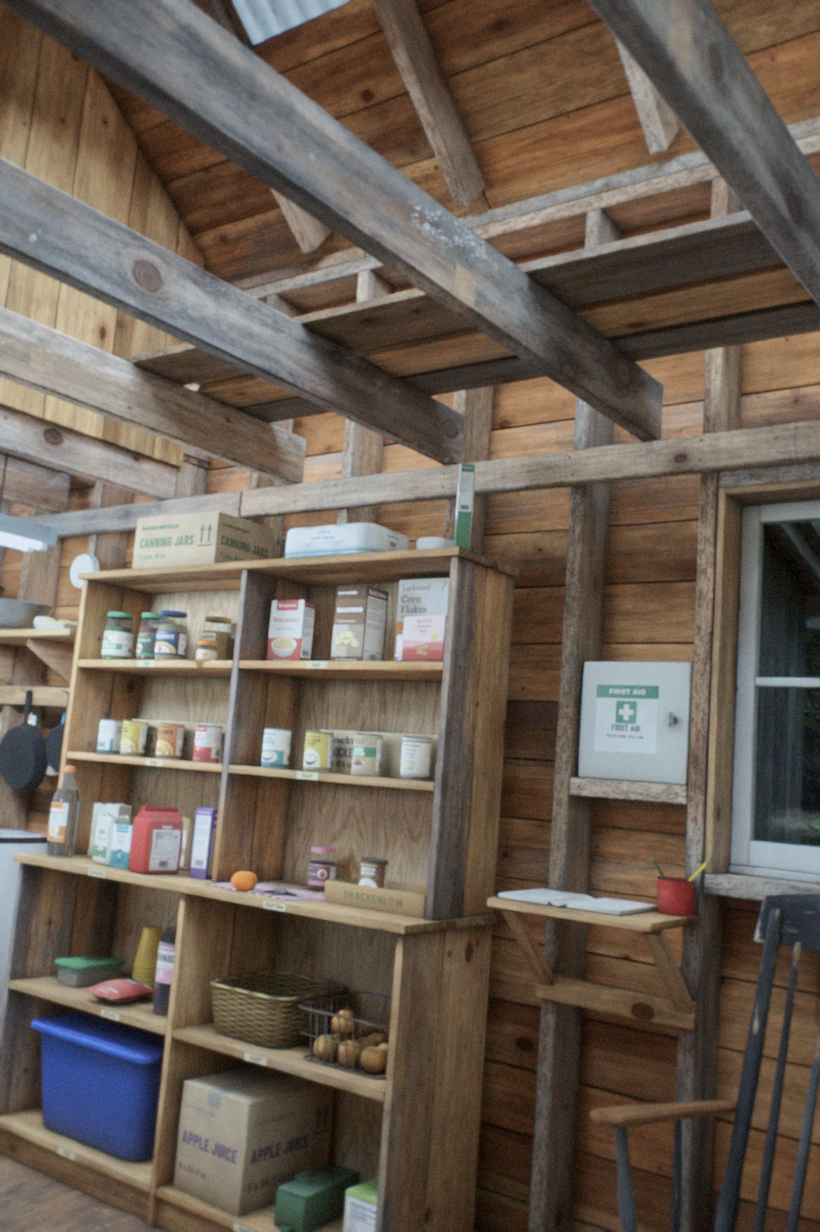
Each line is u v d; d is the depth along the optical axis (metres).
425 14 3.041
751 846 2.631
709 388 2.757
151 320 2.267
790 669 4.965
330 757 3.006
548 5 2.885
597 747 2.804
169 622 3.682
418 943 2.603
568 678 2.859
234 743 3.157
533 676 3.093
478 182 3.272
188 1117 2.903
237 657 3.181
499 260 2.181
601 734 2.804
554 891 2.711
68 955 3.560
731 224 2.017
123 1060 3.082
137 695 3.812
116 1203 2.990
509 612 2.974
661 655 2.878
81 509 4.455
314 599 3.415
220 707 3.581
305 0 3.206
